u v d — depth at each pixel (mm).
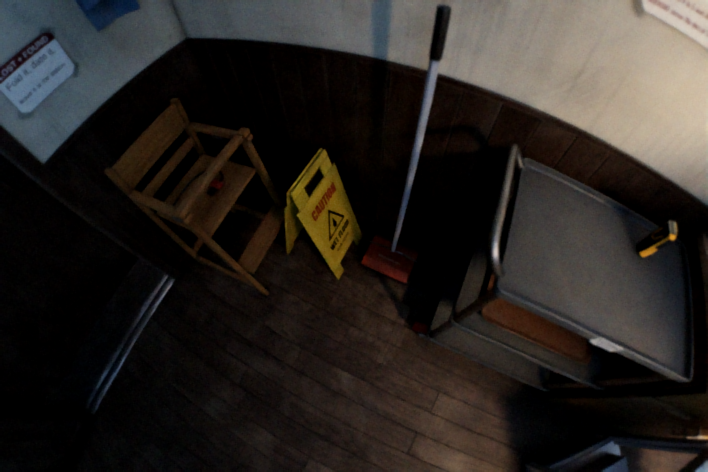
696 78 274
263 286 1385
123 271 1131
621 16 298
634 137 454
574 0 331
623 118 442
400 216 1019
